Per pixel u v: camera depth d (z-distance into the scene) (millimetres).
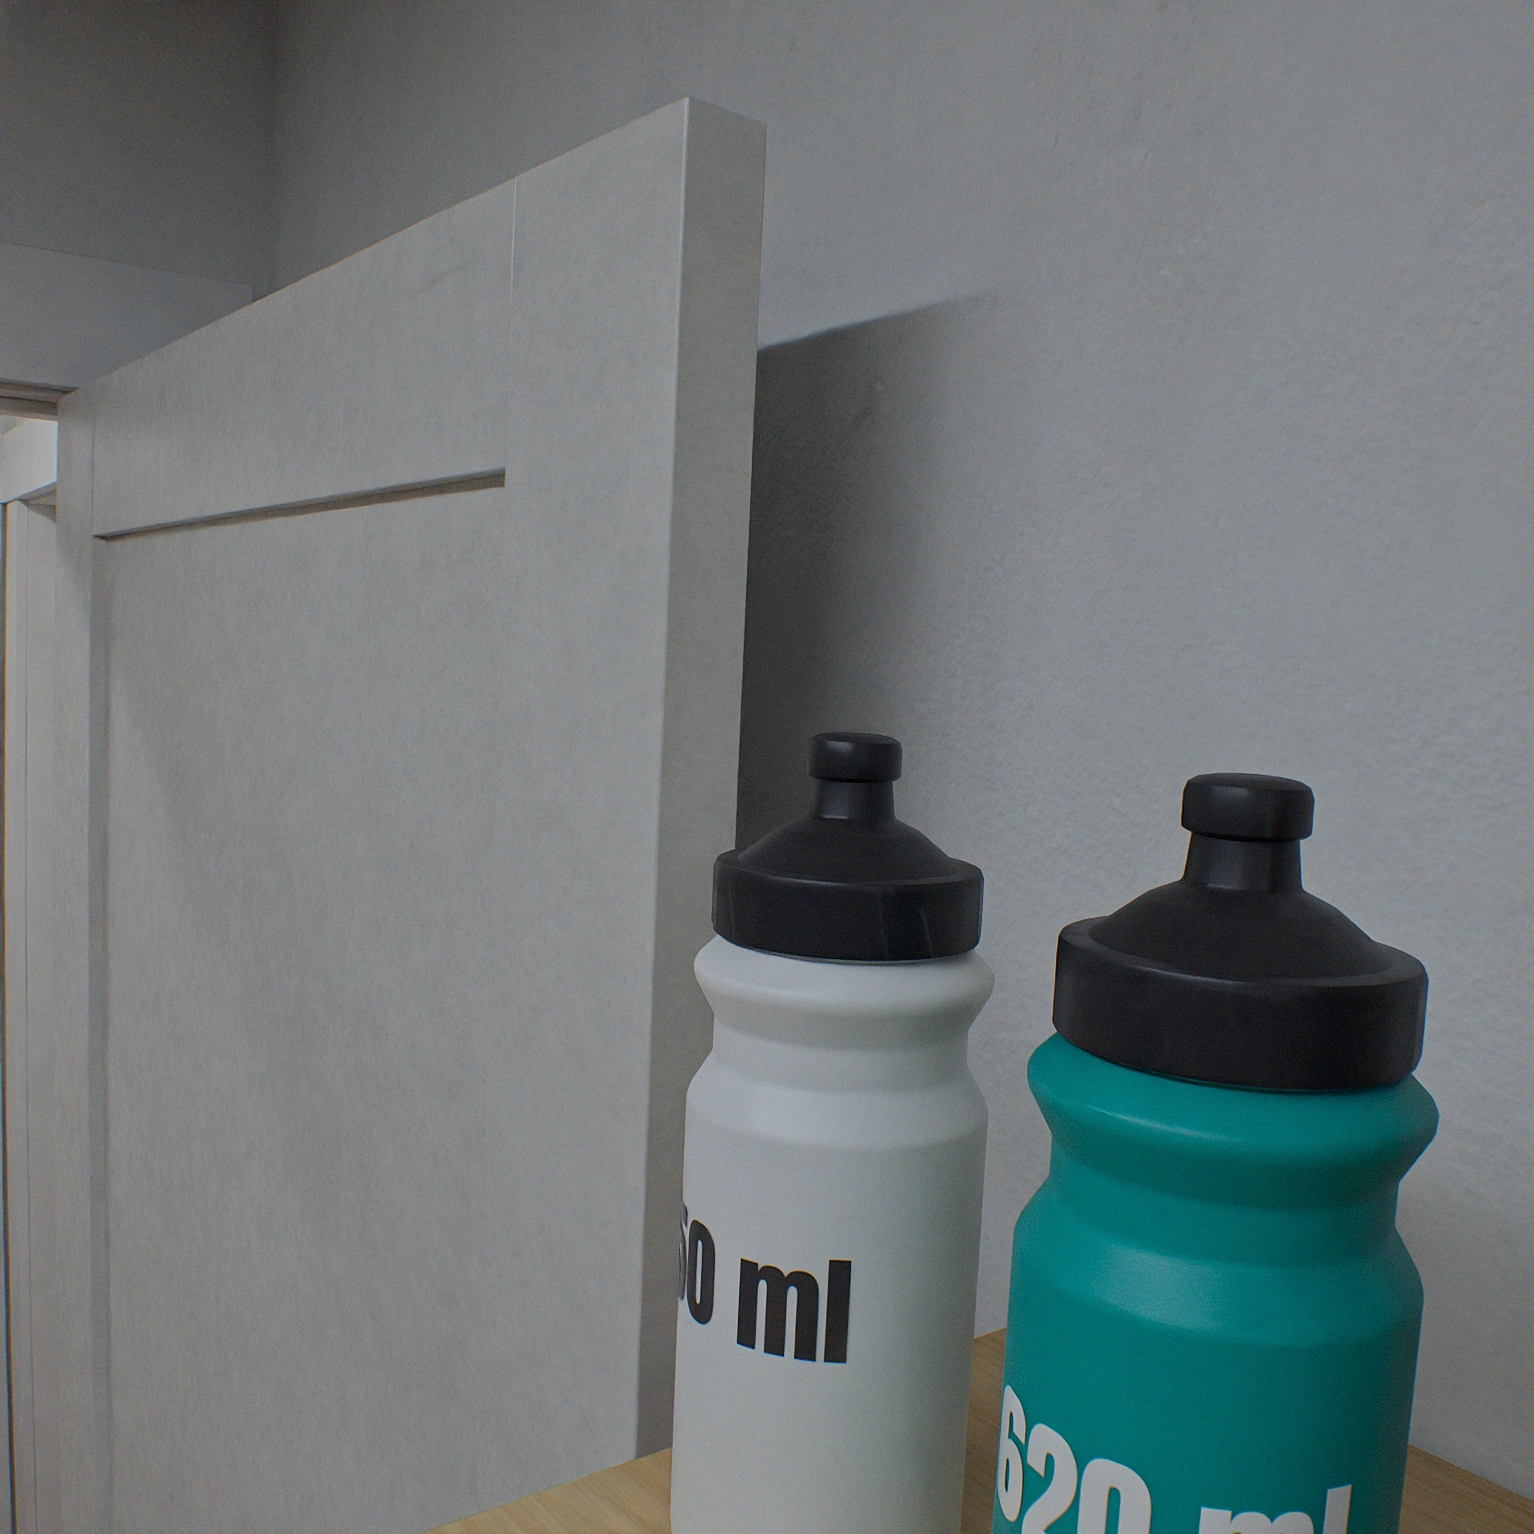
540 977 547
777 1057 322
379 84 1033
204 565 881
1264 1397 227
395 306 639
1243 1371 227
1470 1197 404
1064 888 525
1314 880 444
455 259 594
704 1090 337
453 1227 632
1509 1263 395
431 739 640
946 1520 336
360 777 701
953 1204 325
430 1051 646
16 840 2164
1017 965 544
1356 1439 232
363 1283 710
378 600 682
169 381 900
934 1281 323
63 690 1122
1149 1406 233
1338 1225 233
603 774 510
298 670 762
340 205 1095
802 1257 316
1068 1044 258
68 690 1110
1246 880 248
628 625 496
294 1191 781
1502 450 395
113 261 1133
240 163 1207
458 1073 625
